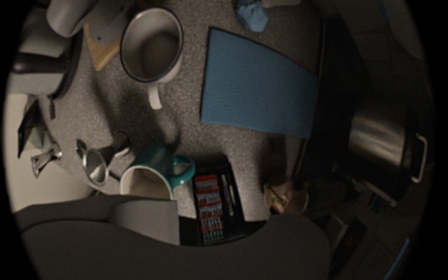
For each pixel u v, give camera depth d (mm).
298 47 267
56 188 279
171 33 193
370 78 312
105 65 178
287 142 311
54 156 145
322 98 320
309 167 368
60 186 316
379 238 568
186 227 1350
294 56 269
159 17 144
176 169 257
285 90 270
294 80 271
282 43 255
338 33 270
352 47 269
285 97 274
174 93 227
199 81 234
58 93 132
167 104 228
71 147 180
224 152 274
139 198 63
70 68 138
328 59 309
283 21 244
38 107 110
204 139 258
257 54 239
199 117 247
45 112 129
